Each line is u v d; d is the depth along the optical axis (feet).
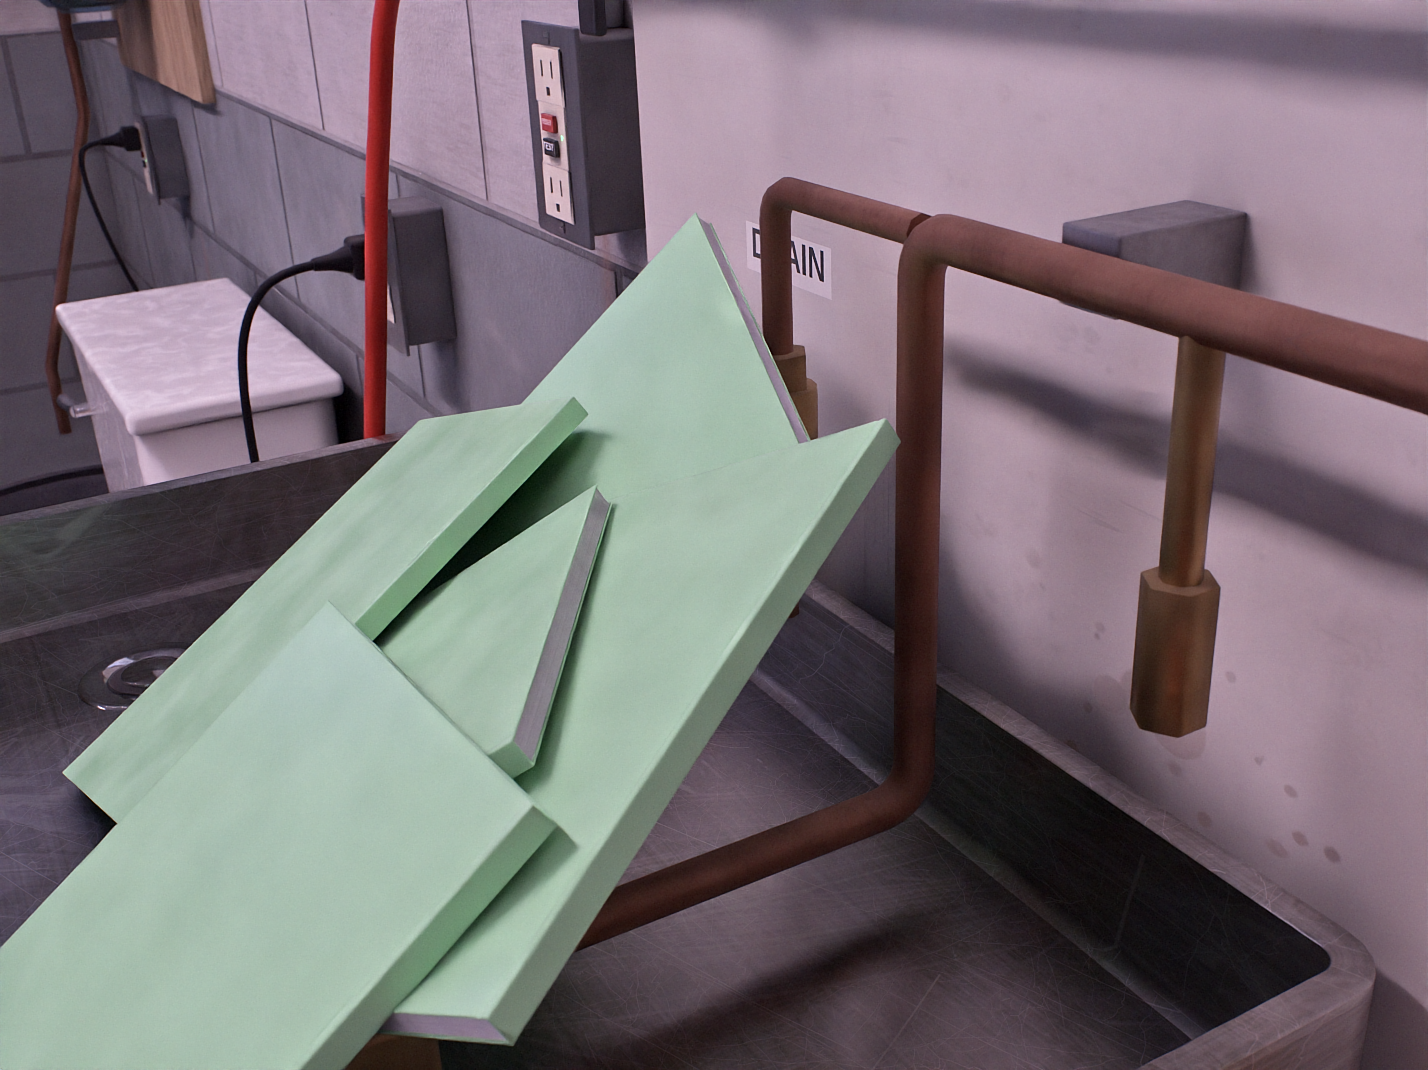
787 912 1.828
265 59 4.920
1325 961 1.431
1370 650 1.410
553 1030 1.659
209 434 4.646
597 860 1.179
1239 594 1.541
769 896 1.858
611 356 2.041
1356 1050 1.408
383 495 2.186
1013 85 1.658
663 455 1.863
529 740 1.344
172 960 1.342
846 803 1.805
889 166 1.895
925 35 1.772
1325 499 1.415
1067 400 1.703
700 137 2.304
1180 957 1.621
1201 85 1.428
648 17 2.359
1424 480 1.315
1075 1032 1.623
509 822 1.185
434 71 3.541
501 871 1.184
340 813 1.339
